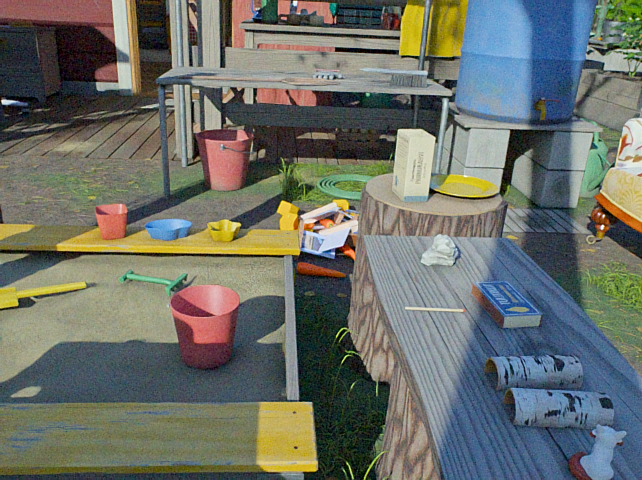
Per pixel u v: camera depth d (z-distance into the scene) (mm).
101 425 914
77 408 948
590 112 5348
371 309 1472
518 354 807
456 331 856
